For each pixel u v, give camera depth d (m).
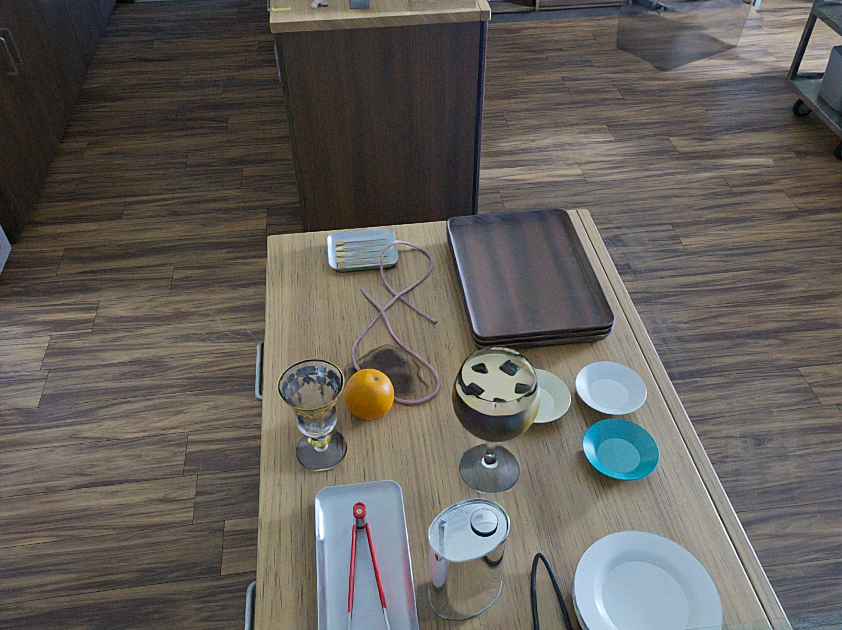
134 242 2.804
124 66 3.831
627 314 1.218
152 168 3.161
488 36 4.071
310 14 2.079
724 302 2.553
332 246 1.342
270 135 3.349
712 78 3.705
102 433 2.172
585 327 1.137
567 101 3.554
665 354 2.382
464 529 0.797
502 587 0.887
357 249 1.339
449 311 1.226
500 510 0.814
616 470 0.998
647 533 0.899
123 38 4.066
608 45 3.980
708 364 2.350
